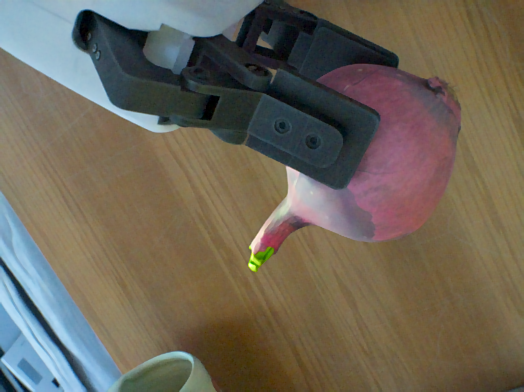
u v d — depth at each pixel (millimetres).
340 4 405
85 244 491
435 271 459
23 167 476
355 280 470
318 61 340
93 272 499
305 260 470
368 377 498
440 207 442
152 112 245
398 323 478
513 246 444
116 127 455
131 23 261
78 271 501
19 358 3132
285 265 474
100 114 453
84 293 507
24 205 487
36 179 478
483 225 442
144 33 310
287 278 477
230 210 465
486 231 443
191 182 461
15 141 469
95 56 259
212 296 492
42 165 473
